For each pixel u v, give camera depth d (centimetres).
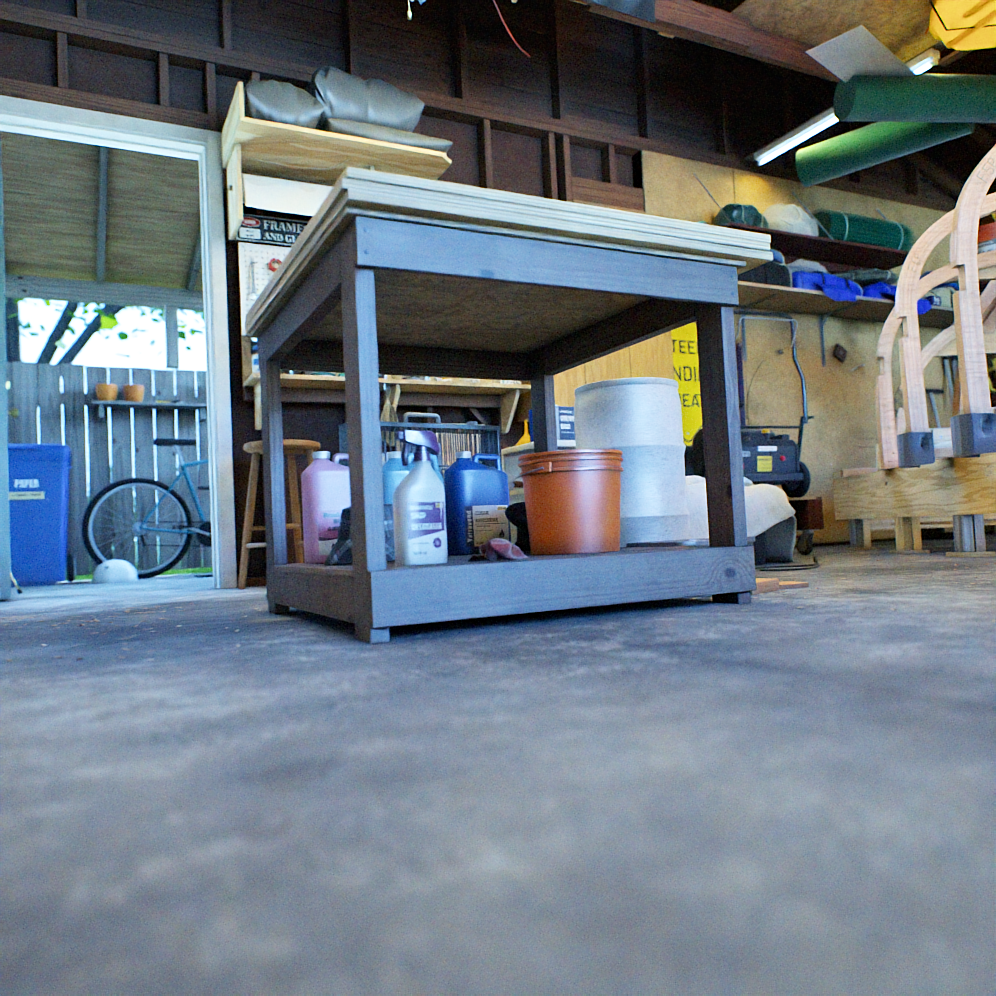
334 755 71.4
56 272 584.9
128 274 599.3
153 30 379.2
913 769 59.6
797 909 39.1
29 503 507.5
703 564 178.9
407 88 423.9
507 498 238.8
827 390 548.3
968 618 141.5
